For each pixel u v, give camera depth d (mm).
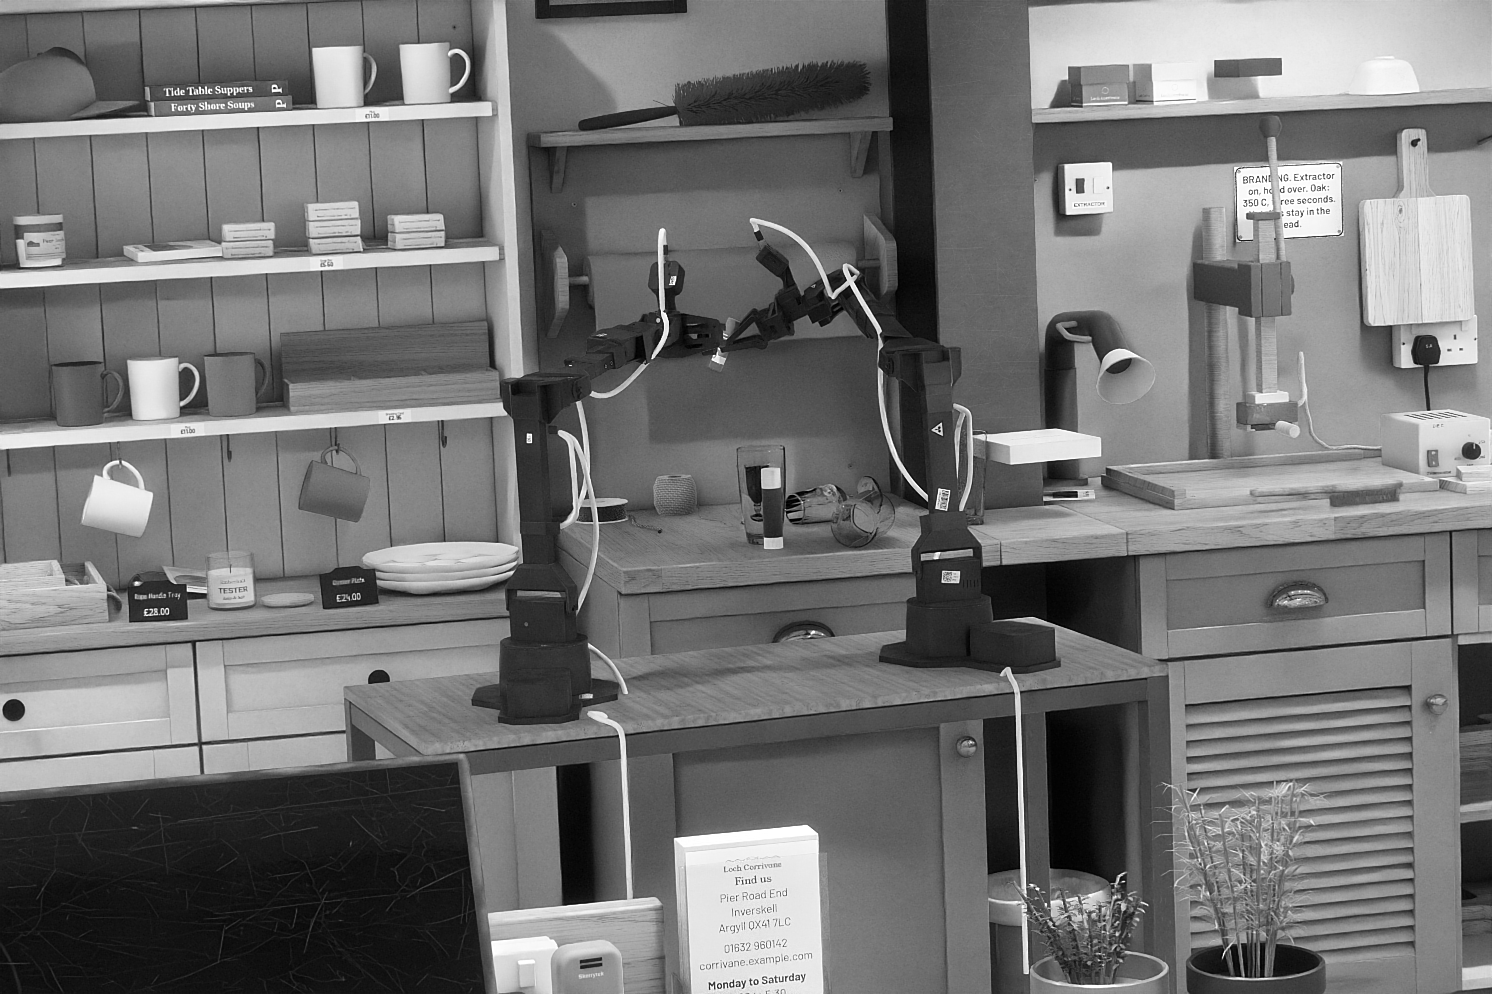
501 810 5650
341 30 5800
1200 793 5663
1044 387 6093
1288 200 6204
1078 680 5015
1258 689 5656
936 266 5799
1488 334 6323
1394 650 5703
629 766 5432
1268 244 5892
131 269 5555
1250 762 5671
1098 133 6112
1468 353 6274
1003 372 5844
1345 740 5705
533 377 5003
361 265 5638
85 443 5783
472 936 2290
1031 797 5499
